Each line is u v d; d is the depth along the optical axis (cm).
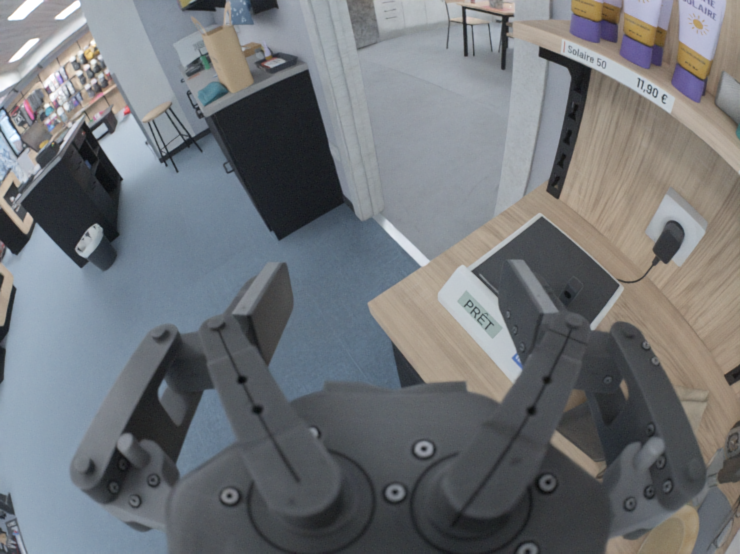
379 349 139.2
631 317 37.0
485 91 257.7
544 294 9.0
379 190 172.9
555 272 40.3
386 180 200.1
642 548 16.7
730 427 19.6
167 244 205.6
